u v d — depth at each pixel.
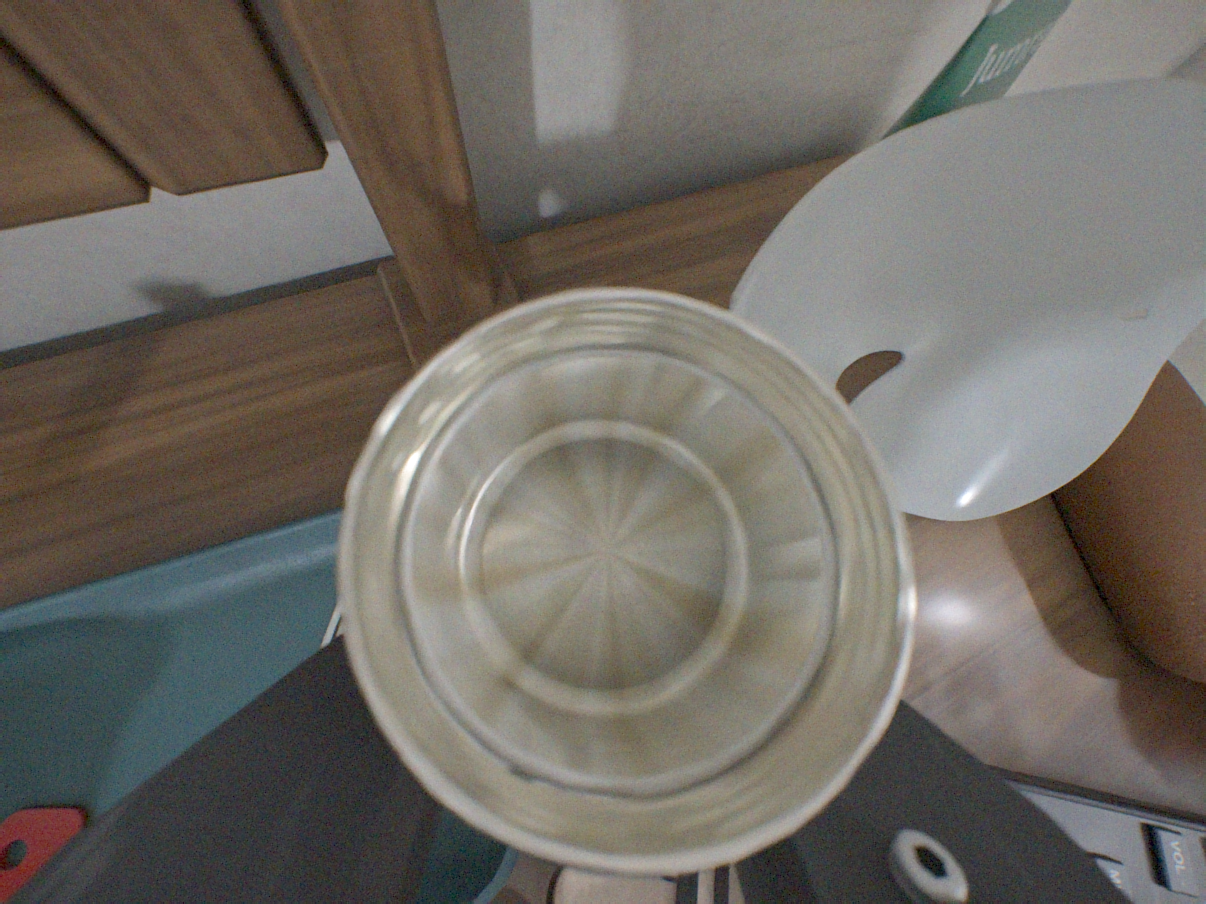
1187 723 0.163
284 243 0.190
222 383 0.172
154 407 0.166
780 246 0.075
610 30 0.172
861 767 0.052
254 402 0.171
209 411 0.167
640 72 0.191
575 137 0.205
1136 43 0.341
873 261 0.109
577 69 0.179
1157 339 0.116
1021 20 0.074
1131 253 0.102
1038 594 0.176
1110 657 0.169
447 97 0.105
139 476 0.156
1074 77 0.345
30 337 0.179
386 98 0.099
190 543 0.150
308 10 0.081
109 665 0.131
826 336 0.124
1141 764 0.156
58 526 0.147
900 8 0.220
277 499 0.158
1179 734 0.161
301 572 0.146
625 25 0.172
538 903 0.125
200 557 0.129
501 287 0.184
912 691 0.157
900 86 0.269
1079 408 0.138
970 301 0.121
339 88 0.094
